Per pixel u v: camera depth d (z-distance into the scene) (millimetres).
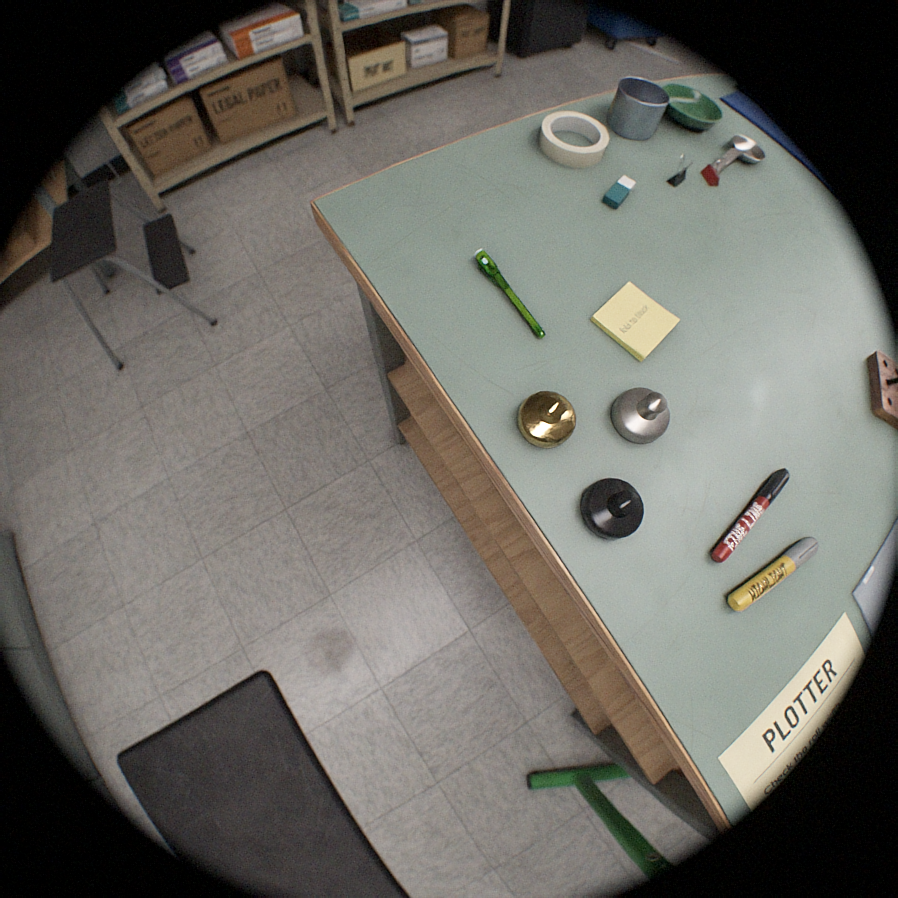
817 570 389
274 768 1072
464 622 1212
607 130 586
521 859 1010
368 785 1074
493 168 552
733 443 432
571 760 1095
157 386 1439
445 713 1136
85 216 1124
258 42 1327
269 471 1346
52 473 1337
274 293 1558
